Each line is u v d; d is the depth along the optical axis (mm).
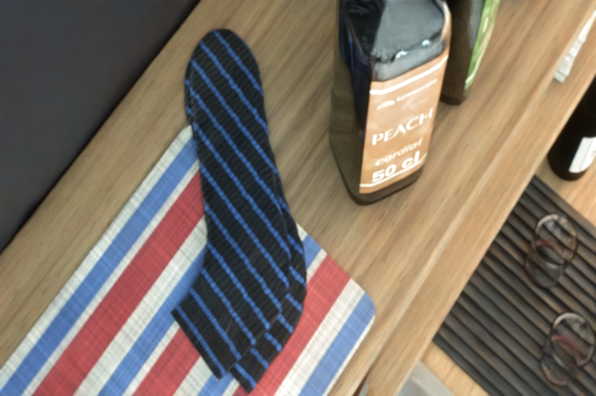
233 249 843
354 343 825
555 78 1233
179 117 896
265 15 931
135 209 864
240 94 893
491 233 1166
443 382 1605
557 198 1706
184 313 828
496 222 1170
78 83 831
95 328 829
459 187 874
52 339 826
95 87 858
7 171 805
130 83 906
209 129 880
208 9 933
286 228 854
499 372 1600
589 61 1241
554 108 1220
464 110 899
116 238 855
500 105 901
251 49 919
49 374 816
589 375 1603
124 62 879
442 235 859
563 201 1705
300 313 830
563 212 1696
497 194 1182
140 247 852
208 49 908
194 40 922
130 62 888
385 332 833
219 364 810
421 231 860
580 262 1668
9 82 748
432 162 882
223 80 898
